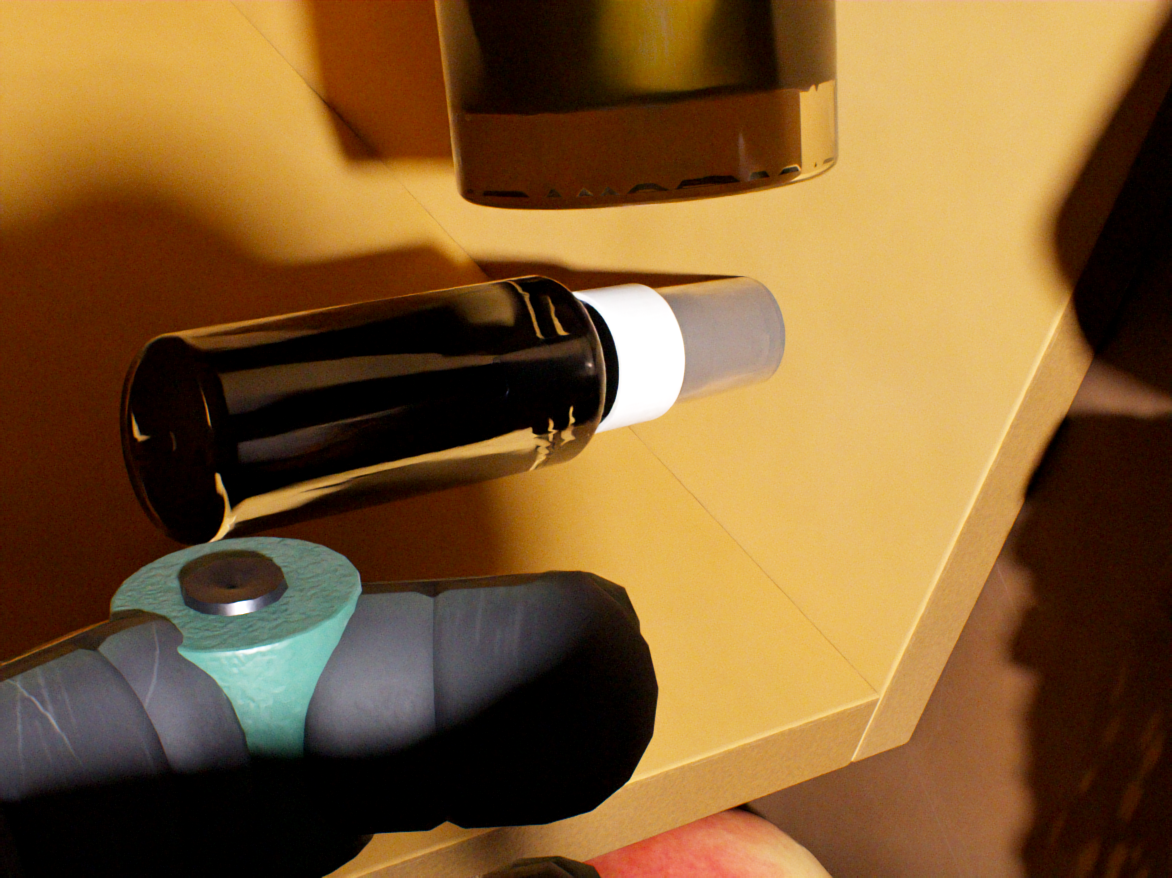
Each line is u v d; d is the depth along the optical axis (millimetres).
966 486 421
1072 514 425
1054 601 431
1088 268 397
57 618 388
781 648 443
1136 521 415
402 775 120
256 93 534
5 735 112
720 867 441
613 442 476
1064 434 424
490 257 507
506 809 121
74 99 508
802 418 447
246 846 119
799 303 444
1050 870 439
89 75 518
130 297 461
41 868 111
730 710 424
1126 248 401
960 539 425
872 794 469
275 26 552
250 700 118
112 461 422
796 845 457
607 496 461
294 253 490
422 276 499
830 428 443
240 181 505
